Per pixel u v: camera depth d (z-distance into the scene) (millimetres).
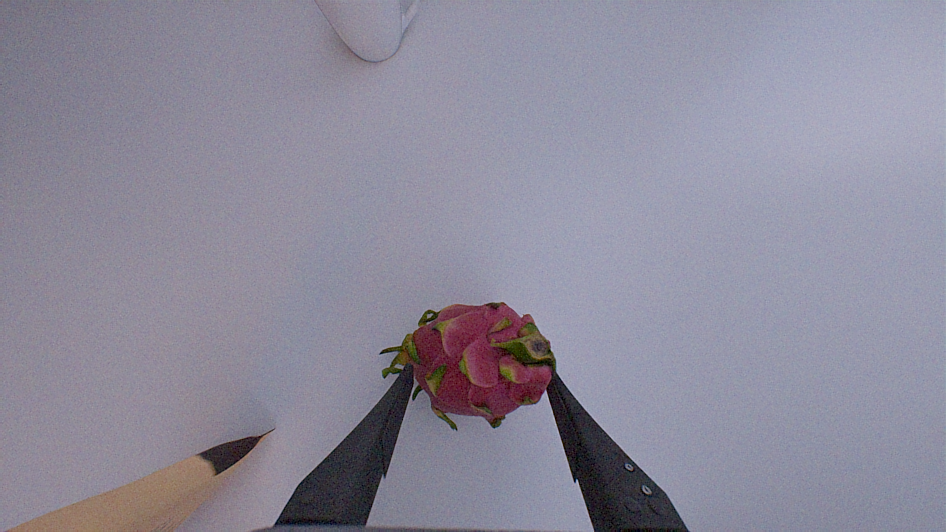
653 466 213
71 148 332
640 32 321
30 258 296
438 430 229
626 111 295
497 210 276
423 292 260
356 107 320
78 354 266
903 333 226
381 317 256
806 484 205
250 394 246
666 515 94
